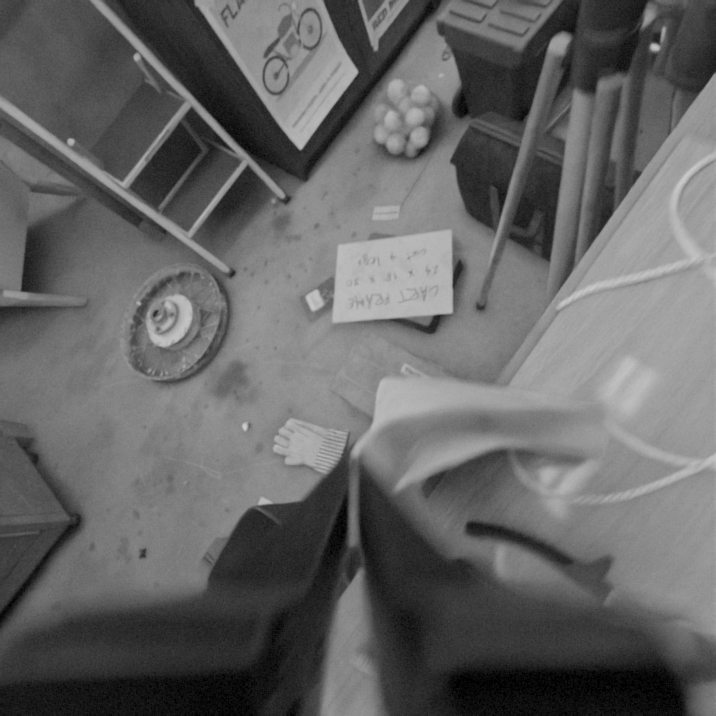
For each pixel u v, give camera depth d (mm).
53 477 1774
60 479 1760
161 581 1497
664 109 1399
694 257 364
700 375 342
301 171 1731
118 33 1455
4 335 2114
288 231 1741
